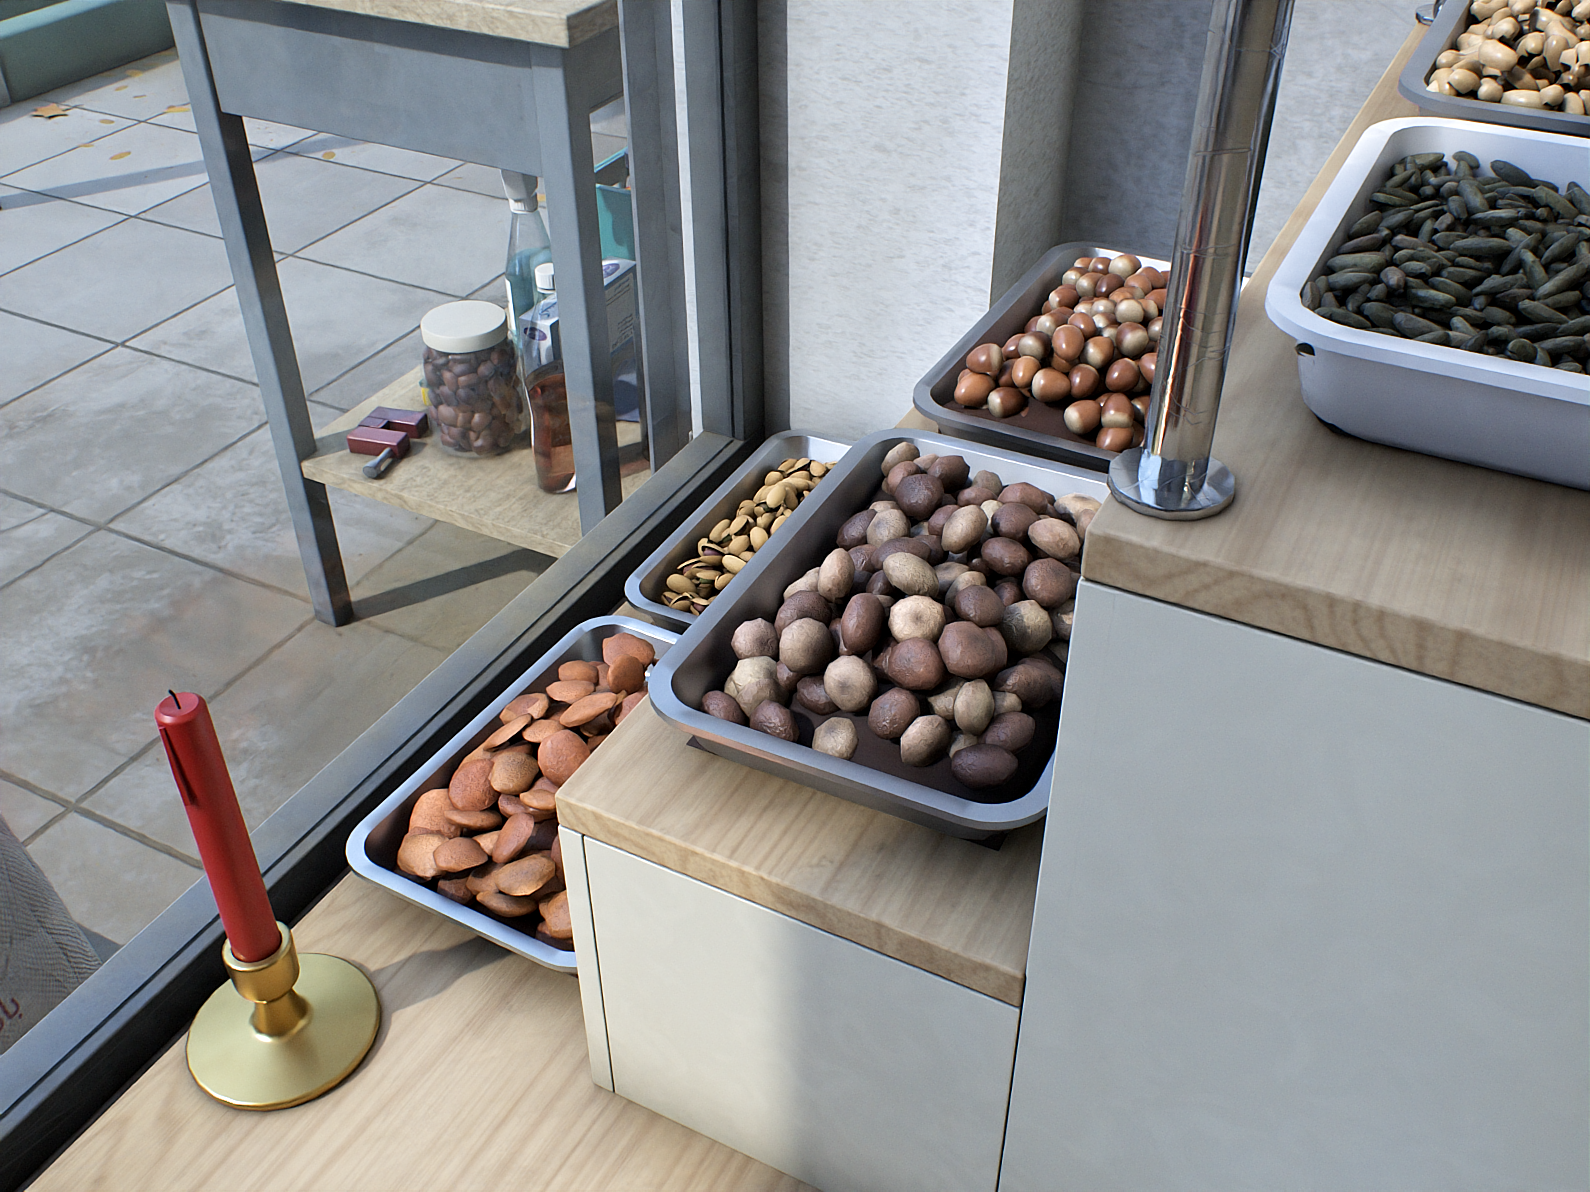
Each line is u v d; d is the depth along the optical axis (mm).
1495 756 391
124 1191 670
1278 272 449
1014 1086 562
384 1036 737
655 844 587
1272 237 1087
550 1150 686
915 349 1102
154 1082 716
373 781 874
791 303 1132
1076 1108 552
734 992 616
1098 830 472
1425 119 556
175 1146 688
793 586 651
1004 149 992
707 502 1061
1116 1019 515
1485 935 423
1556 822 393
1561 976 419
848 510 736
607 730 841
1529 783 391
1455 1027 447
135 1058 751
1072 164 1128
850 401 1155
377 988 760
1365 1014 461
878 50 991
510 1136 692
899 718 574
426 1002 753
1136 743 446
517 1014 747
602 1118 699
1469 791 401
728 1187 670
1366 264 458
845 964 571
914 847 576
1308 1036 477
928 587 605
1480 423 421
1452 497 423
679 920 607
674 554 1018
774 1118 654
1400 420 432
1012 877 564
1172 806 452
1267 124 360
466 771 824
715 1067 654
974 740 579
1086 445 753
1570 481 421
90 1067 724
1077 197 1140
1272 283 443
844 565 619
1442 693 389
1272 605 398
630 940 632
